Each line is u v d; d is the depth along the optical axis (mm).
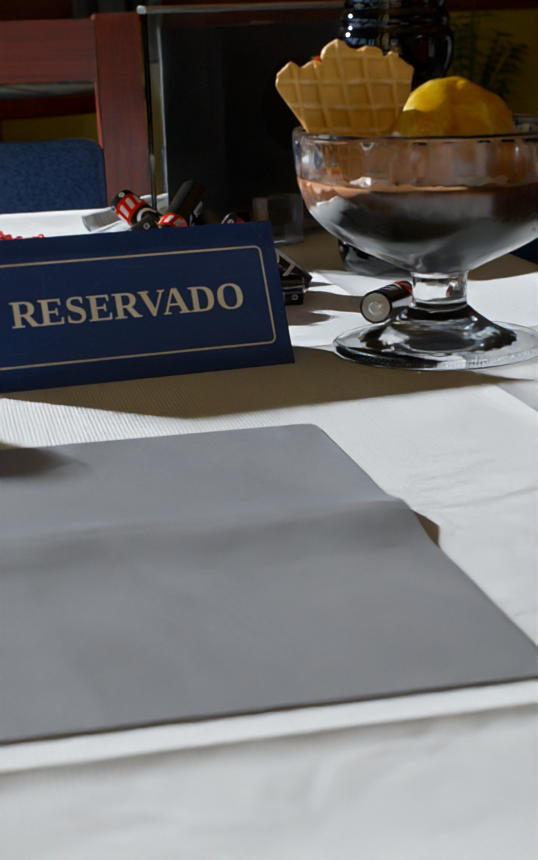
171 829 253
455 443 472
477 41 4174
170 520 395
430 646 321
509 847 240
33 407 532
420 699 298
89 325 566
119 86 1253
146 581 363
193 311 579
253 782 268
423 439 478
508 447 466
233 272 586
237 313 583
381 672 309
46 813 260
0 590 359
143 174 1267
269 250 593
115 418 514
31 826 255
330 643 324
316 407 520
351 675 308
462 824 250
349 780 267
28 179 1242
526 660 313
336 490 427
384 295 635
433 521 402
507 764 271
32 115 2561
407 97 562
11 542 382
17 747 284
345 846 244
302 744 282
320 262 818
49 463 462
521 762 272
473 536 389
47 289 565
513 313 661
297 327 652
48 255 567
